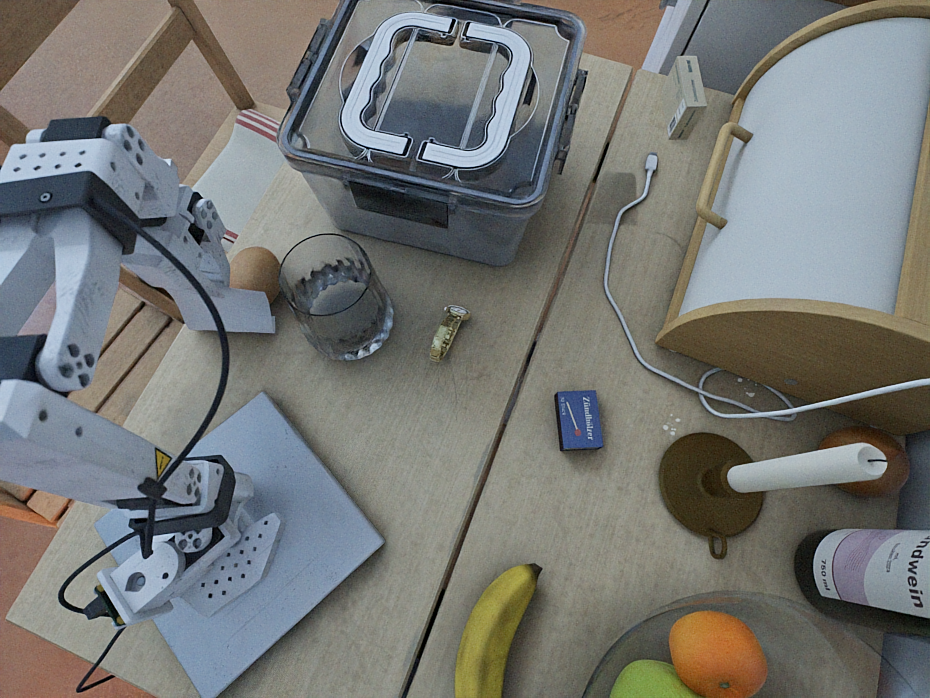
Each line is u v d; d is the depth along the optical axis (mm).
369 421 461
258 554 395
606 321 491
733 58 592
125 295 824
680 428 457
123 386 775
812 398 451
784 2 522
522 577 392
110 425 233
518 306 497
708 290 430
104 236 243
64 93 1543
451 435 457
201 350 485
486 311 496
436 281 507
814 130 425
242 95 916
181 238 332
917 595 303
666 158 552
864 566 344
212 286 393
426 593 415
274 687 394
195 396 471
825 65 451
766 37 558
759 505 428
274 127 891
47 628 409
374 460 450
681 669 326
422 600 413
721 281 420
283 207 537
